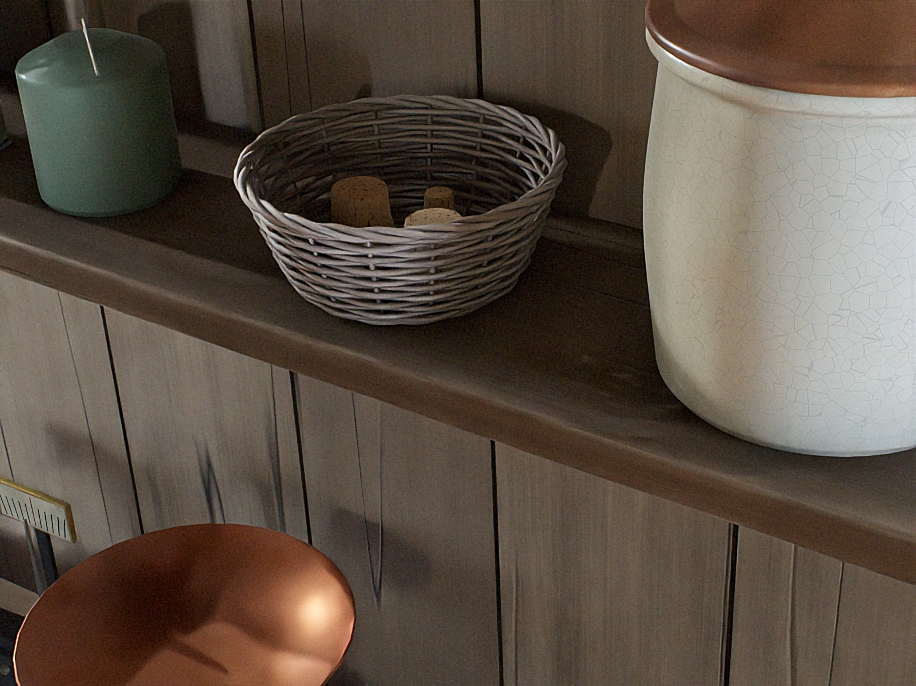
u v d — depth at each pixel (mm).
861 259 655
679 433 743
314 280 827
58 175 959
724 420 731
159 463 1319
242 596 1144
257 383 1197
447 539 1153
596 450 749
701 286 698
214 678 1081
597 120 909
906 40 626
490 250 897
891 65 622
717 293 692
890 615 952
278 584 1142
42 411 1385
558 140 873
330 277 878
